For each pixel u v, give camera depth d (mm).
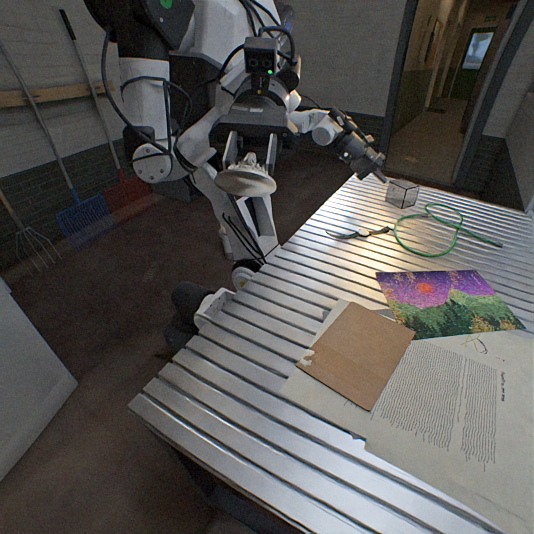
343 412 460
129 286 1861
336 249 810
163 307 1719
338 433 435
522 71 2334
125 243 2251
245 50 342
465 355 536
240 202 817
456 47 9462
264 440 436
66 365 1393
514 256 795
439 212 995
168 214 2602
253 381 508
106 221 2383
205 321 1212
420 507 352
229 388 496
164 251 2158
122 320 1637
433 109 7717
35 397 1087
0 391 947
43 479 1000
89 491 976
